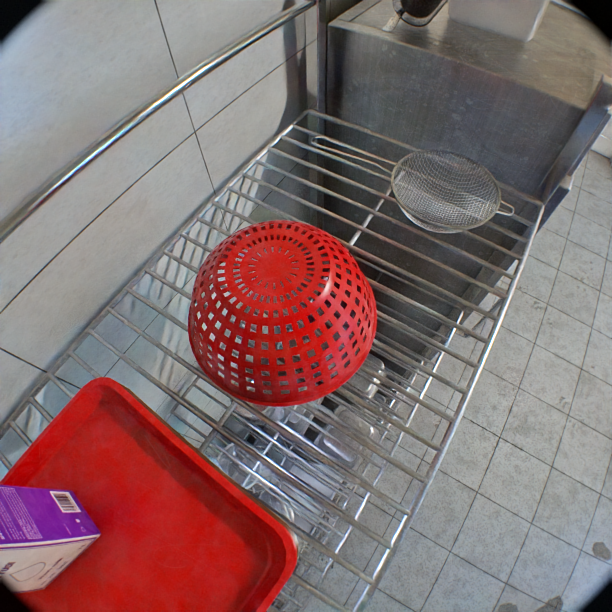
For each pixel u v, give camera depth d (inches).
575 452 64.69
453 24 23.54
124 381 26.06
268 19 20.26
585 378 71.50
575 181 98.90
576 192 96.76
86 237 17.46
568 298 80.62
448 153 21.19
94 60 13.20
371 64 24.30
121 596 12.01
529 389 71.03
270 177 30.01
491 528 59.54
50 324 17.91
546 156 22.31
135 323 24.11
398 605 54.65
